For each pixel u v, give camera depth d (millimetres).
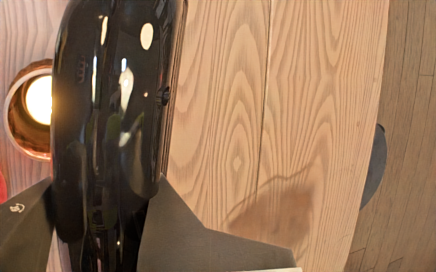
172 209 109
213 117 360
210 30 332
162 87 104
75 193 108
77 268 121
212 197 388
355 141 450
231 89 359
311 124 412
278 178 415
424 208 1947
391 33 1422
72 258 119
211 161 374
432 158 1824
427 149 1774
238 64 354
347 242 509
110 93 97
